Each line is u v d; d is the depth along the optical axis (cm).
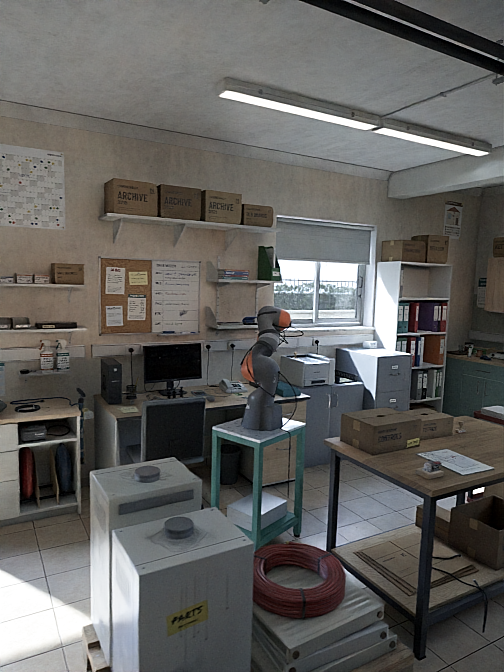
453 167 445.7
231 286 440.9
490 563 261.3
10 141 343.7
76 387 384.5
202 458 342.3
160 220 371.8
